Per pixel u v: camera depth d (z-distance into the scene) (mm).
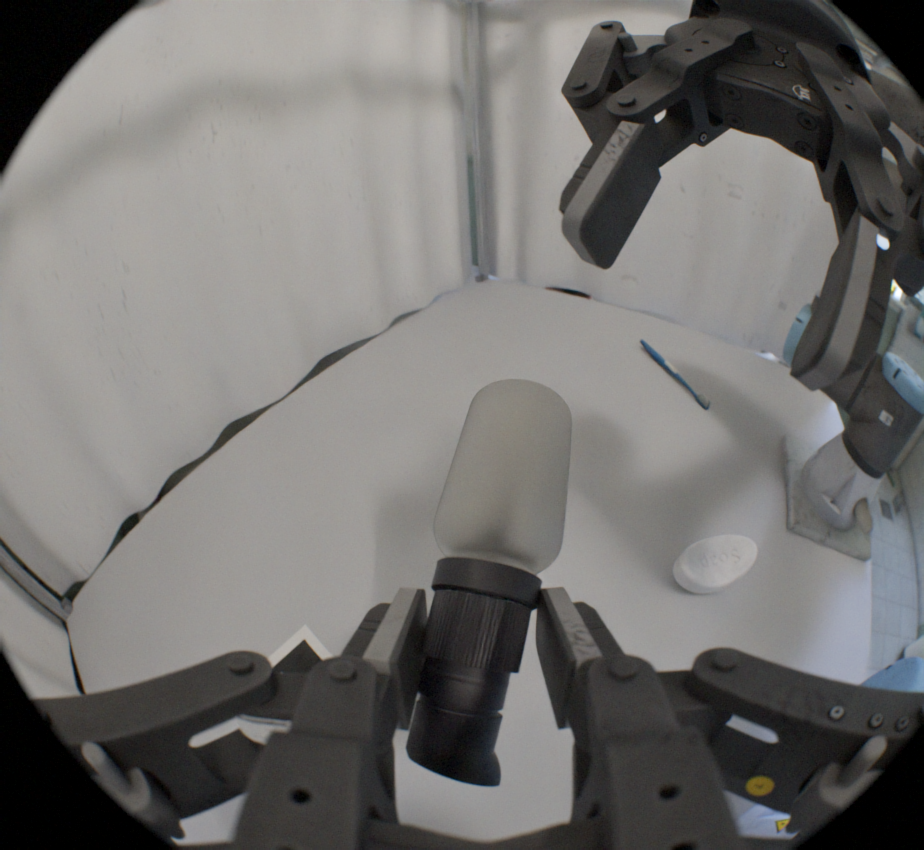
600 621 69
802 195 336
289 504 345
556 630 62
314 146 375
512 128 591
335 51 275
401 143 489
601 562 287
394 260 629
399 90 414
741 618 216
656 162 66
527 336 609
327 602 260
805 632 178
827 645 154
